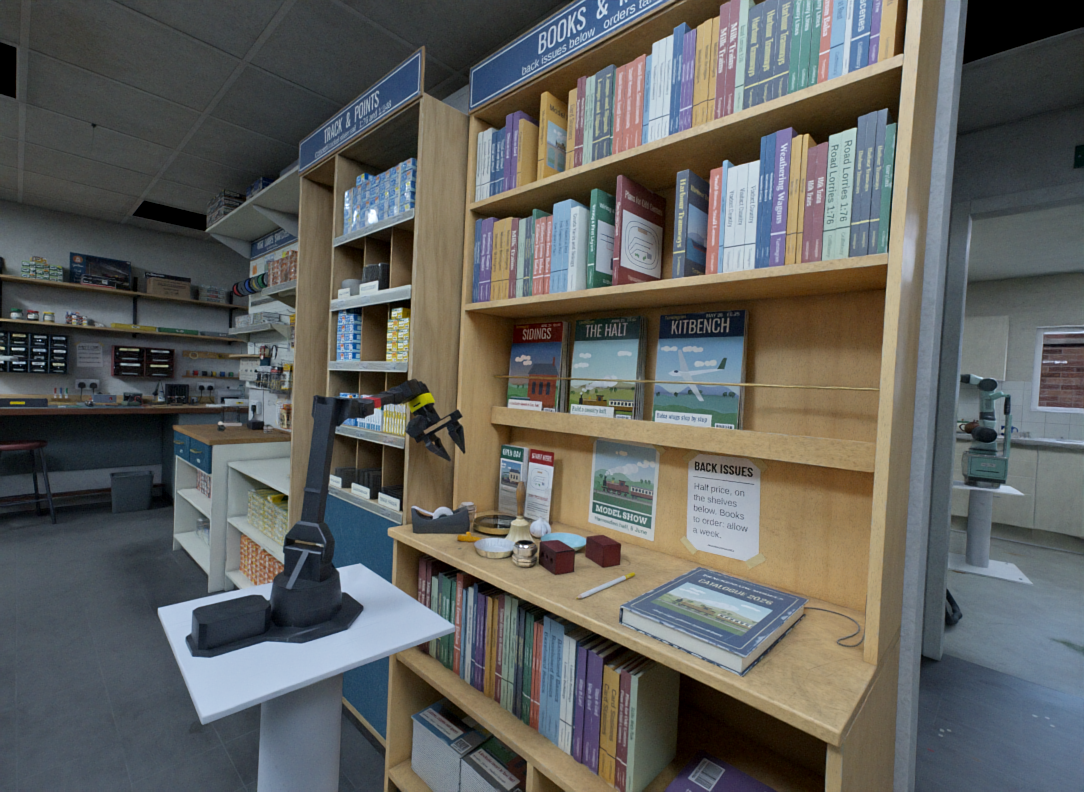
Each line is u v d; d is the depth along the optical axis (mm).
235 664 836
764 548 1097
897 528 853
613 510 1375
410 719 1442
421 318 1445
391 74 1517
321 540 987
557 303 1303
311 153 1930
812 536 1031
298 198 2603
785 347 1072
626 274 1165
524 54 1329
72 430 4180
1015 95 2007
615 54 1186
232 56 1965
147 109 2408
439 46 1848
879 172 799
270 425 3029
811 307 1038
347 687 1682
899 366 790
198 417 4275
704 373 1158
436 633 972
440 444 1412
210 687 774
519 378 1574
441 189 1469
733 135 991
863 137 815
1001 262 4324
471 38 1797
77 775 1472
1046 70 1852
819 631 882
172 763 1524
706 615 852
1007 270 4572
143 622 2344
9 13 1800
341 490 1724
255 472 2442
